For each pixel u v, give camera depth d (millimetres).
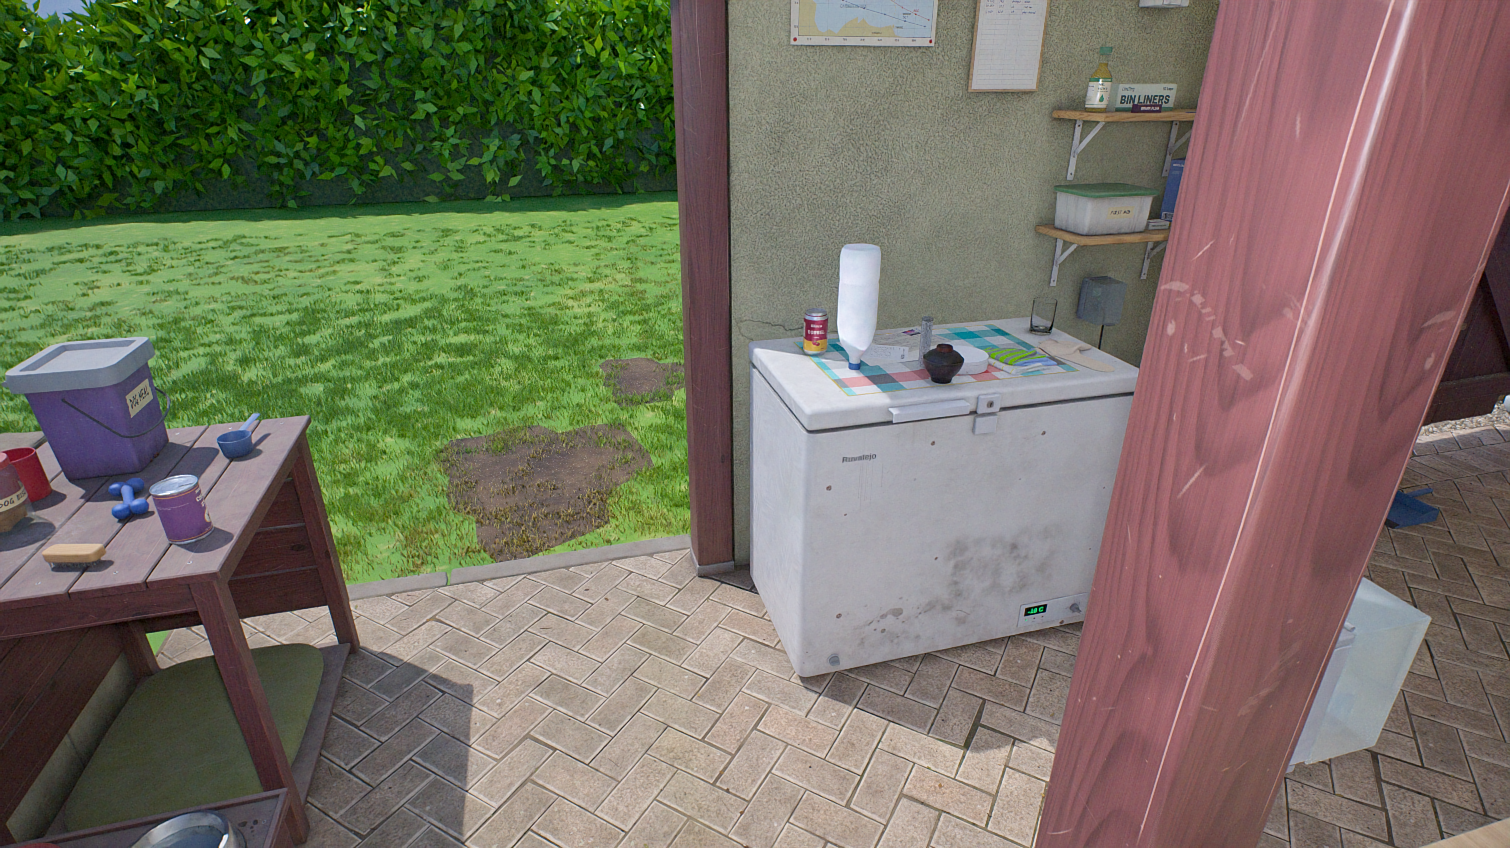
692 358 2309
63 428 1652
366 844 1718
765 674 2205
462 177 9919
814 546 1961
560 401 4016
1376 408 466
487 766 1913
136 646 2089
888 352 2158
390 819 1776
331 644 2270
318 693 2070
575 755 1945
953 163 2313
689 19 1943
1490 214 428
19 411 3850
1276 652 539
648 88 10260
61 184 8714
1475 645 2327
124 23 8467
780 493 2094
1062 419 2018
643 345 4822
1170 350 525
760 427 2222
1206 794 589
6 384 1592
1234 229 466
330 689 2083
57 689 1793
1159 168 2516
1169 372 528
